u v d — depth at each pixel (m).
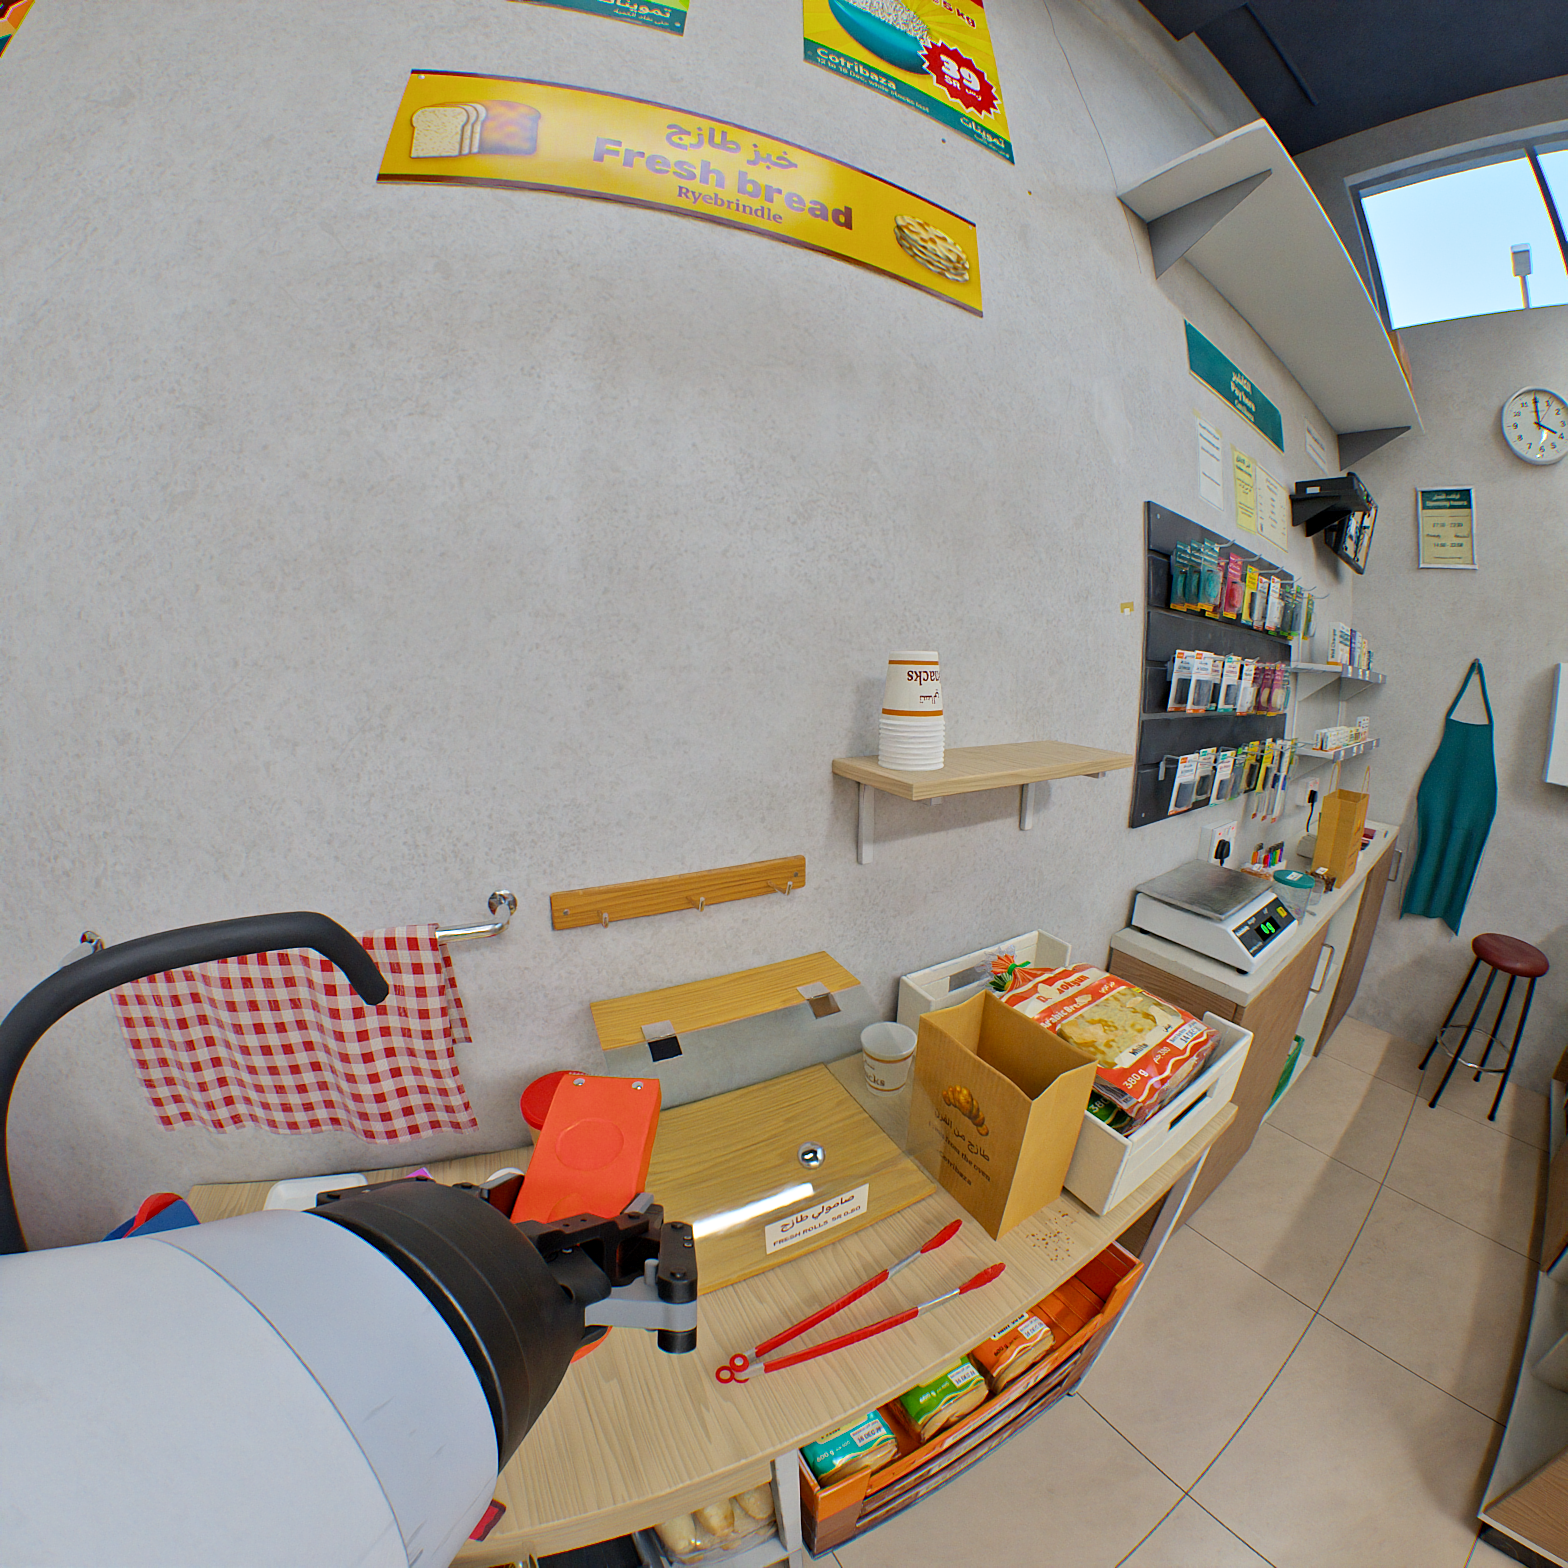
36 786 0.277
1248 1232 1.068
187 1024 0.334
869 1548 0.513
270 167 0.266
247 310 0.309
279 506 0.376
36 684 0.268
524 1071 0.577
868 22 0.501
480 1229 0.104
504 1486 0.214
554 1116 0.256
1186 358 0.973
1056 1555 0.452
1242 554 1.147
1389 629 1.686
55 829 0.293
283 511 0.379
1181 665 0.988
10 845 0.262
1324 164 1.264
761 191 0.515
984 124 0.633
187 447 0.315
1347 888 1.200
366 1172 0.484
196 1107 0.338
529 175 0.398
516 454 0.475
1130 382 0.881
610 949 0.608
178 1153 0.370
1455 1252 0.732
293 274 0.321
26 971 0.273
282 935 0.073
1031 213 0.712
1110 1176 0.465
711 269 0.518
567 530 0.514
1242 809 1.371
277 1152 0.436
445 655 0.481
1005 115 0.648
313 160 0.286
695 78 0.439
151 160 0.187
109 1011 0.331
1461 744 1.457
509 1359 0.077
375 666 0.450
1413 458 1.445
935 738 0.626
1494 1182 0.857
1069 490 0.832
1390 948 1.734
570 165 0.413
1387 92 0.790
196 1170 0.381
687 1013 0.582
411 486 0.435
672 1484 0.242
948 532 0.729
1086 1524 0.496
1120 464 0.890
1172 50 0.883
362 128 0.298
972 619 0.772
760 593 0.622
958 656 0.771
